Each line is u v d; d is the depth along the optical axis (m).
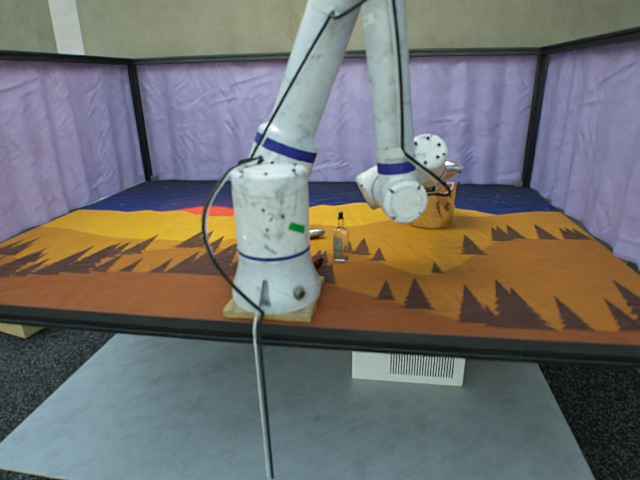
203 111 2.073
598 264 1.118
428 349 0.863
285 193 0.818
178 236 1.386
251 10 1.913
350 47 1.914
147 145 2.146
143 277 1.095
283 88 0.971
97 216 1.617
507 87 1.844
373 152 2.024
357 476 1.234
